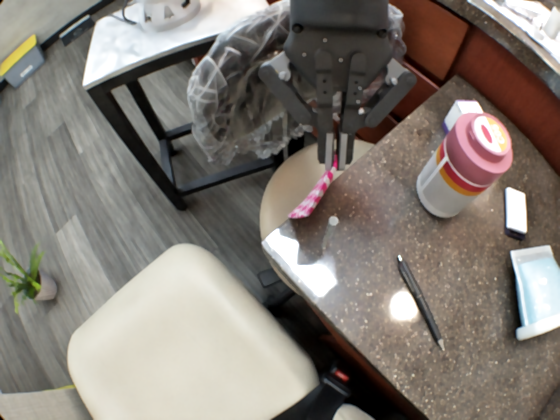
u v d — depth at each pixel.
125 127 0.689
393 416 0.746
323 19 0.176
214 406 0.529
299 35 0.205
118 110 0.641
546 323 0.261
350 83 0.219
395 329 0.341
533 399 0.276
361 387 0.938
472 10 0.352
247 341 0.554
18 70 1.537
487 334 0.328
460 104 0.387
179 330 0.592
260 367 0.541
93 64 0.544
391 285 0.362
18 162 1.345
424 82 0.575
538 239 0.373
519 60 0.363
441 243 0.379
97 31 0.603
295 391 0.518
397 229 0.389
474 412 0.286
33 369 0.920
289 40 0.209
